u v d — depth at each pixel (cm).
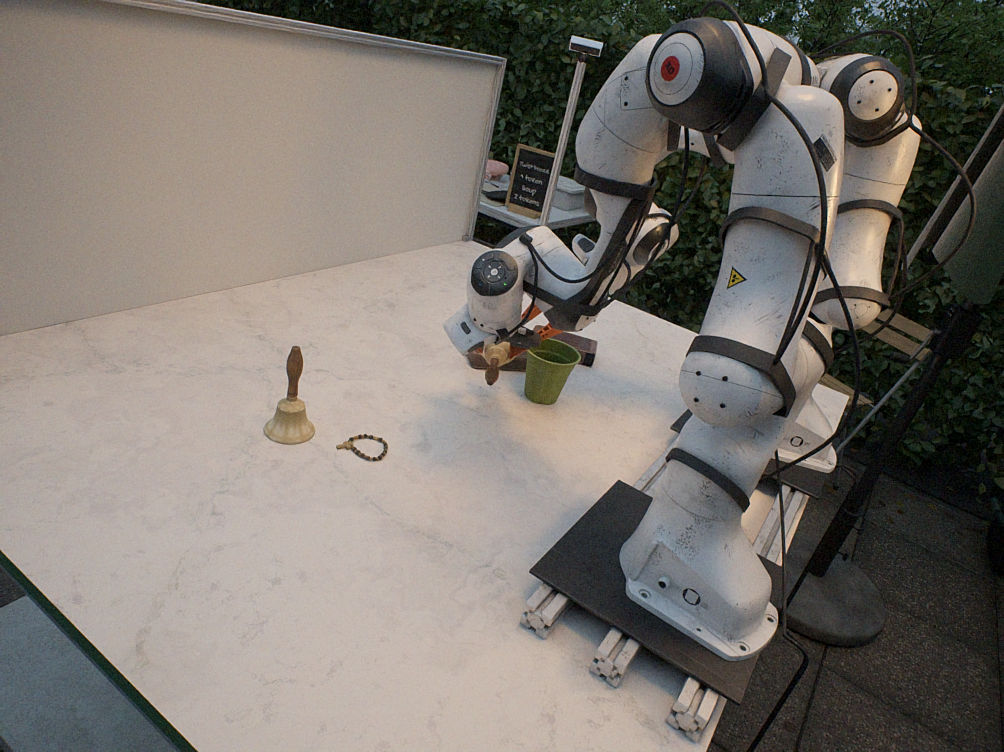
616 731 74.3
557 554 91.0
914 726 186.3
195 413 109.1
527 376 135.6
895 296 108.9
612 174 84.8
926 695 197.6
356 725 68.5
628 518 101.5
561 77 356.1
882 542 264.2
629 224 86.1
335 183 167.1
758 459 78.9
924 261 192.1
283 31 137.3
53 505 85.5
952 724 190.0
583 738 72.7
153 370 117.4
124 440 99.5
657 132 80.8
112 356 118.6
